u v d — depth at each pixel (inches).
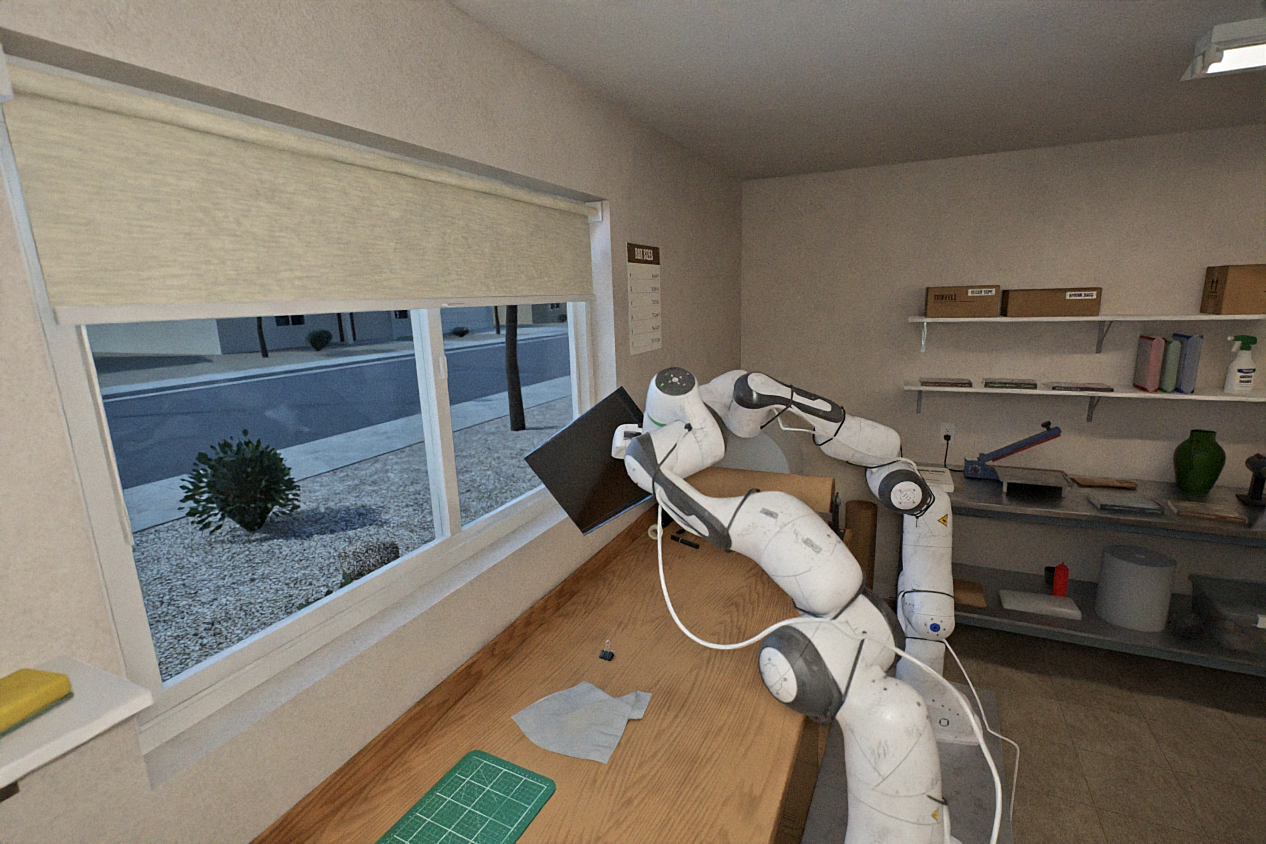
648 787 44.24
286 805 40.52
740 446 101.40
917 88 74.96
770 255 134.38
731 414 56.52
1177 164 102.87
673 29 56.07
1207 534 92.76
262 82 36.15
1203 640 99.33
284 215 40.14
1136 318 101.45
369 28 42.80
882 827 27.67
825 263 129.88
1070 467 118.62
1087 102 83.07
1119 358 111.76
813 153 108.94
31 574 27.85
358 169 45.48
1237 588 111.45
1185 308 106.33
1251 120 95.45
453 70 50.60
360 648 45.99
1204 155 101.22
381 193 47.40
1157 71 71.54
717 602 70.35
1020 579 121.70
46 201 29.17
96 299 31.19
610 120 76.30
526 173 60.79
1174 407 109.84
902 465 55.25
